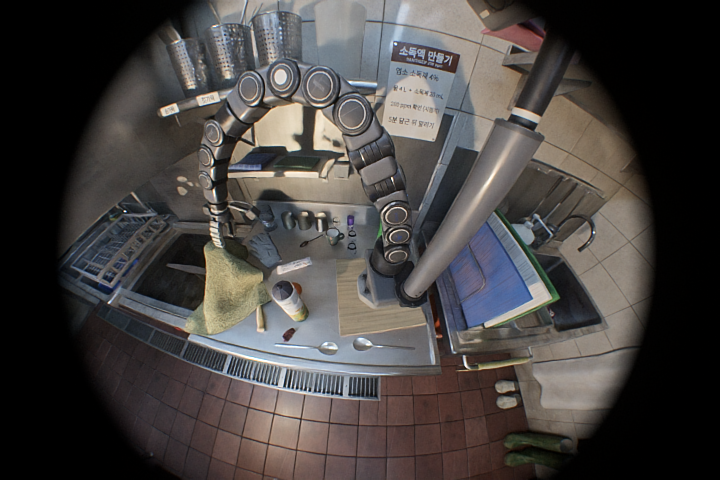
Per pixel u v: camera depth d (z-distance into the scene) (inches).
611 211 19.95
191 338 16.84
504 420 31.88
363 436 32.00
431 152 22.01
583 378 20.14
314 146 22.64
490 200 6.10
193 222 32.42
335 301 22.85
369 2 9.37
